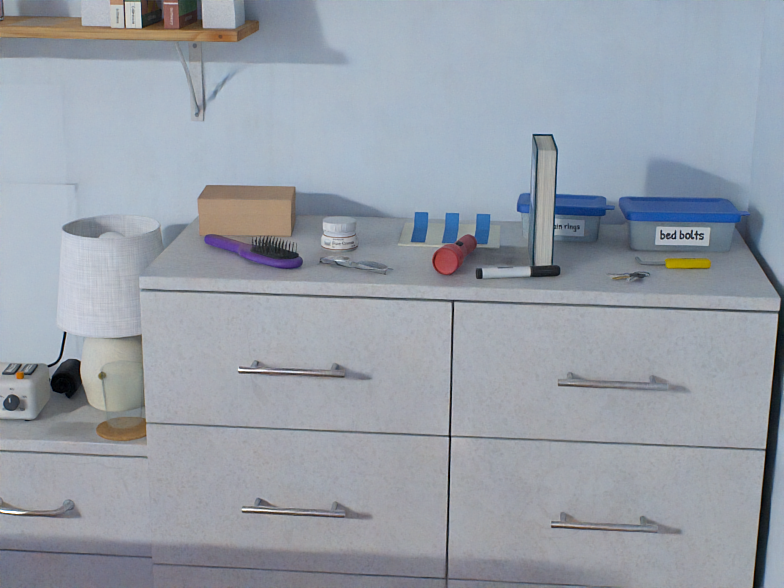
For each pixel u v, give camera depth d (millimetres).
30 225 2657
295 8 2493
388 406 2198
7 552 2416
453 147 2541
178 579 2322
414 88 2516
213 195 2421
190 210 2620
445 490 2231
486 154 2539
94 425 2415
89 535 2392
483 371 2167
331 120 2546
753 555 2216
